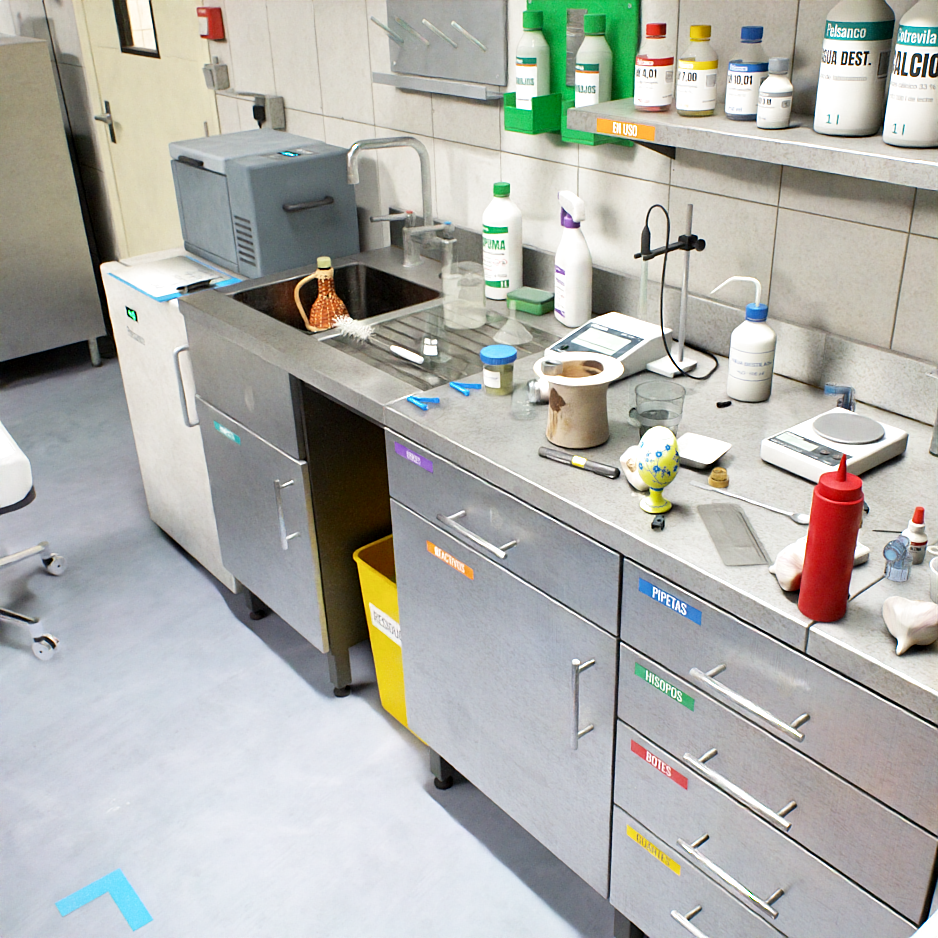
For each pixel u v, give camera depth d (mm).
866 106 1504
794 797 1347
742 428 1712
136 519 3328
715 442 1629
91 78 4006
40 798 2266
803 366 1856
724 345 1981
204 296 2418
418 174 2593
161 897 2024
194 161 2663
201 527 2891
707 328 2000
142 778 2310
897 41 1419
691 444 1650
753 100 1651
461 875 2048
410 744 2378
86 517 3350
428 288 2421
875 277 1715
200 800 2246
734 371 1789
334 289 2602
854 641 1207
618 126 1758
